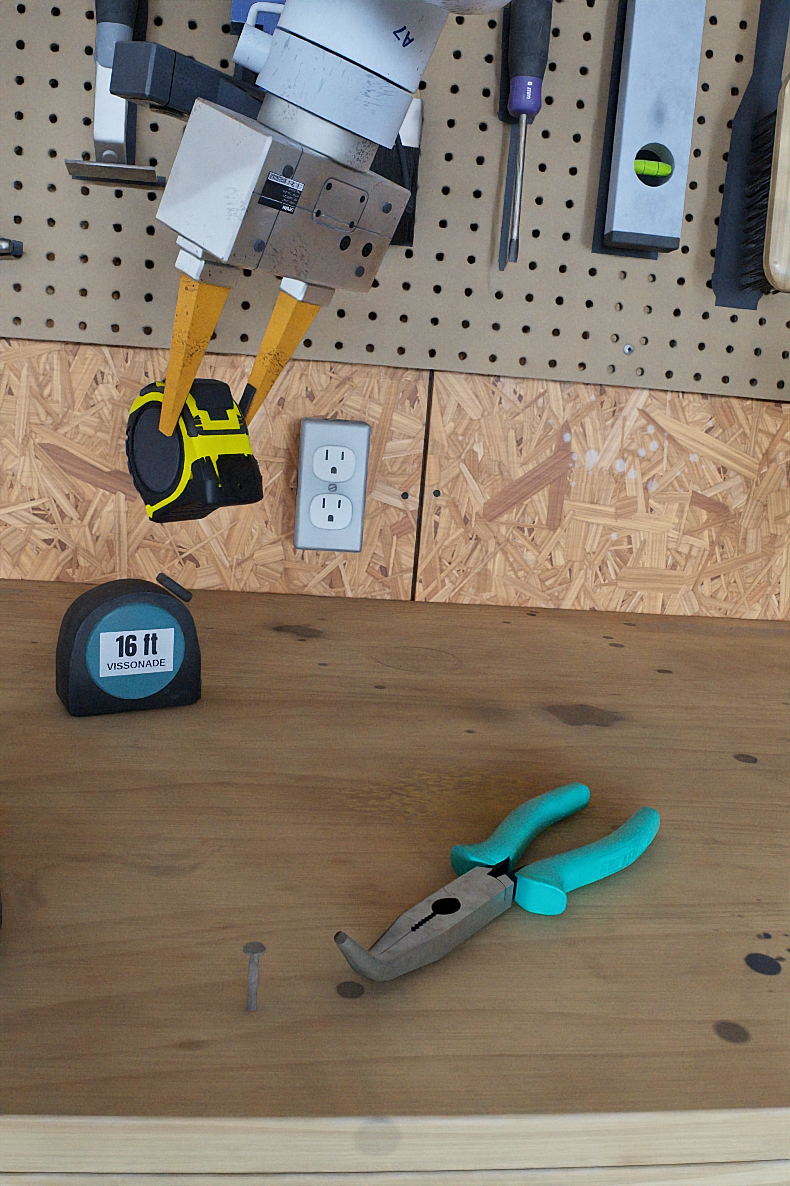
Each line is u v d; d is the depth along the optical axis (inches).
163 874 14.44
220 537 32.73
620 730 22.32
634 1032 11.65
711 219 30.94
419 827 16.68
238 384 31.63
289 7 17.76
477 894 13.70
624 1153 10.36
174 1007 11.45
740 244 31.19
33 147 28.44
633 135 28.37
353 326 30.61
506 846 15.14
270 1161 9.92
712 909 14.67
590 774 19.59
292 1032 11.19
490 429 32.80
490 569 33.94
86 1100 9.85
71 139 28.50
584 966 12.96
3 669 23.04
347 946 11.36
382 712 22.26
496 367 31.36
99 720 20.34
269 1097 10.13
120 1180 9.80
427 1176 10.18
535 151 29.92
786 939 13.97
